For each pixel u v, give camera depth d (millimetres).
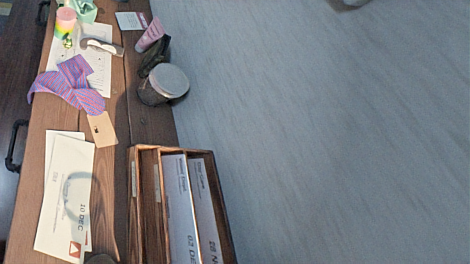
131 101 584
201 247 351
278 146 300
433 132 173
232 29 413
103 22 755
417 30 191
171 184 410
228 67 410
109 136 530
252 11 375
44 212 437
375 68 215
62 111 567
